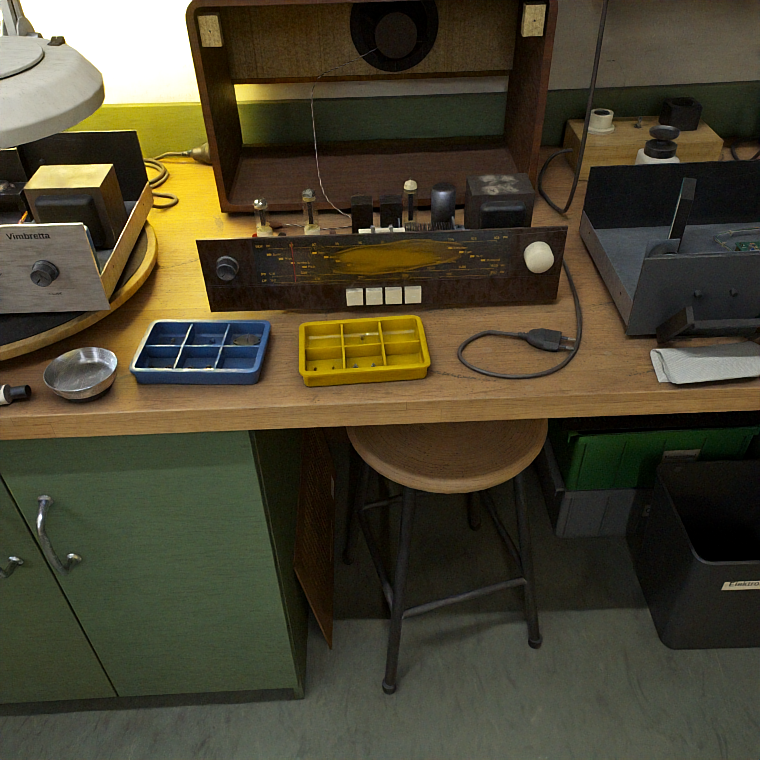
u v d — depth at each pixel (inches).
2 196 41.56
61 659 48.18
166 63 51.04
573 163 51.23
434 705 54.00
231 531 40.20
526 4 39.90
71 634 46.29
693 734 52.14
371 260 36.19
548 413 33.84
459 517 67.47
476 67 49.74
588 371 34.36
